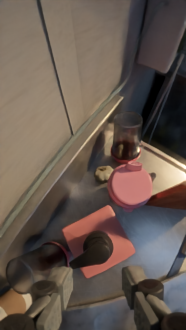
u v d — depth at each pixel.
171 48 0.189
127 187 0.193
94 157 0.320
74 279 0.227
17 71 0.078
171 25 0.154
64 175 0.212
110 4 0.099
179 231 0.255
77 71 0.131
